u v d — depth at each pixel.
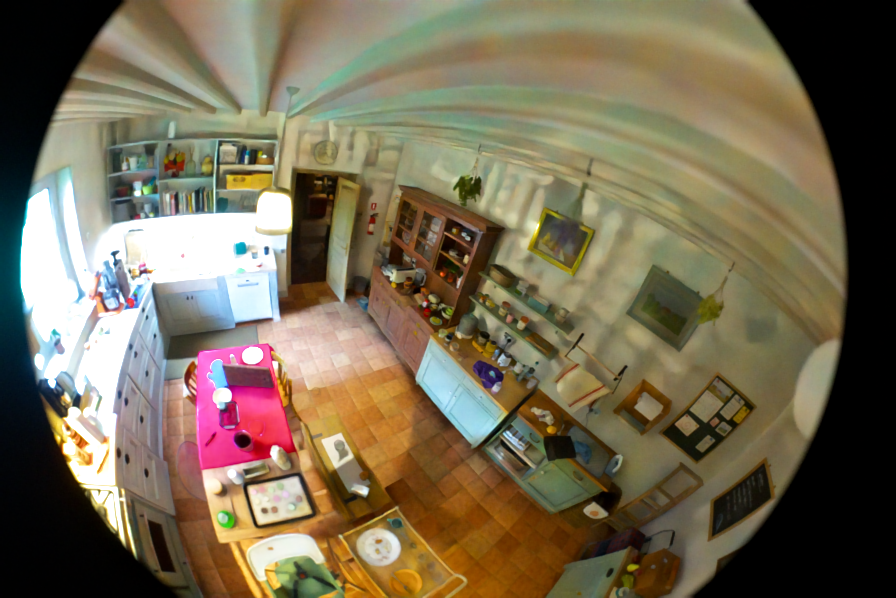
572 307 1.929
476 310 2.793
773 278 0.324
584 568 0.711
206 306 2.214
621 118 0.371
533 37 0.216
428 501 1.591
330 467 1.345
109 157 0.746
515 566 1.000
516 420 1.884
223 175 2.145
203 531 0.524
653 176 0.553
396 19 0.325
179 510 0.528
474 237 2.675
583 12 0.134
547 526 1.385
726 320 0.881
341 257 3.741
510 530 1.368
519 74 0.465
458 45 0.307
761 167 0.139
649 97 0.275
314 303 3.701
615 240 1.595
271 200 1.296
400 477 1.763
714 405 0.852
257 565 0.374
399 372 3.015
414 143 3.397
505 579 0.880
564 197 1.892
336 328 3.376
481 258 2.466
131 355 0.915
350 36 0.415
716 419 0.800
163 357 1.568
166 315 1.804
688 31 0.061
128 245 1.408
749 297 0.723
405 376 2.981
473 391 2.132
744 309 0.756
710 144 0.228
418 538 0.874
